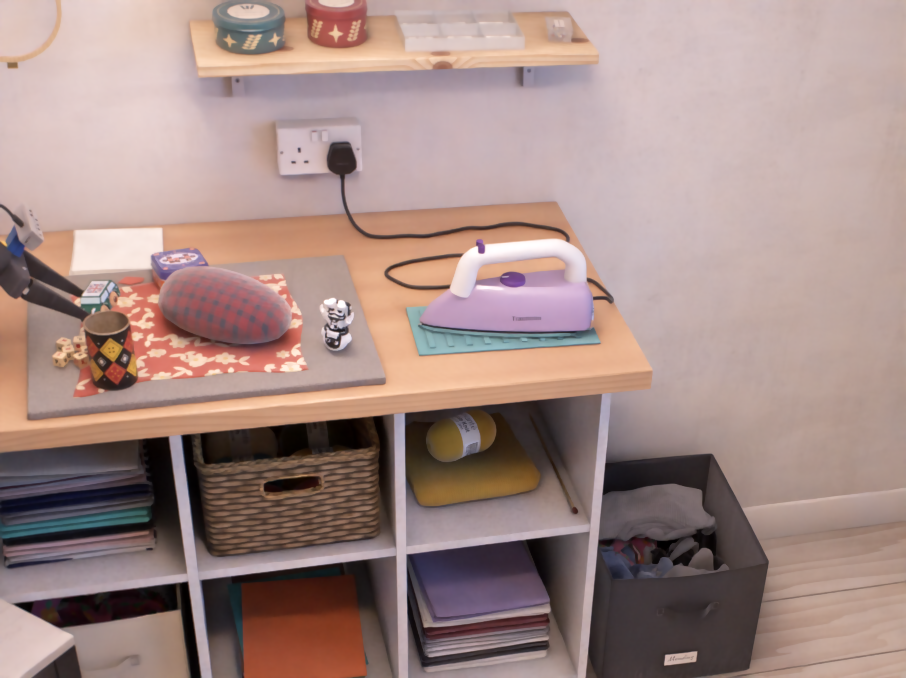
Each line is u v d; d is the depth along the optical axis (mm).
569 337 2358
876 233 3025
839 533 3516
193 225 2563
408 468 2703
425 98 2560
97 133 2429
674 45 2635
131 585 2457
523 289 2315
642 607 2901
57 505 2391
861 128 2858
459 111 2593
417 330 2337
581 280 2341
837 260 3038
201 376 2165
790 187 2894
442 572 2900
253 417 2147
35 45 2314
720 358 3108
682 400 3148
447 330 2329
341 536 2561
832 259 3033
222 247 2509
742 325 3071
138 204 2525
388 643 2872
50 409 2069
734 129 2777
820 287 3069
